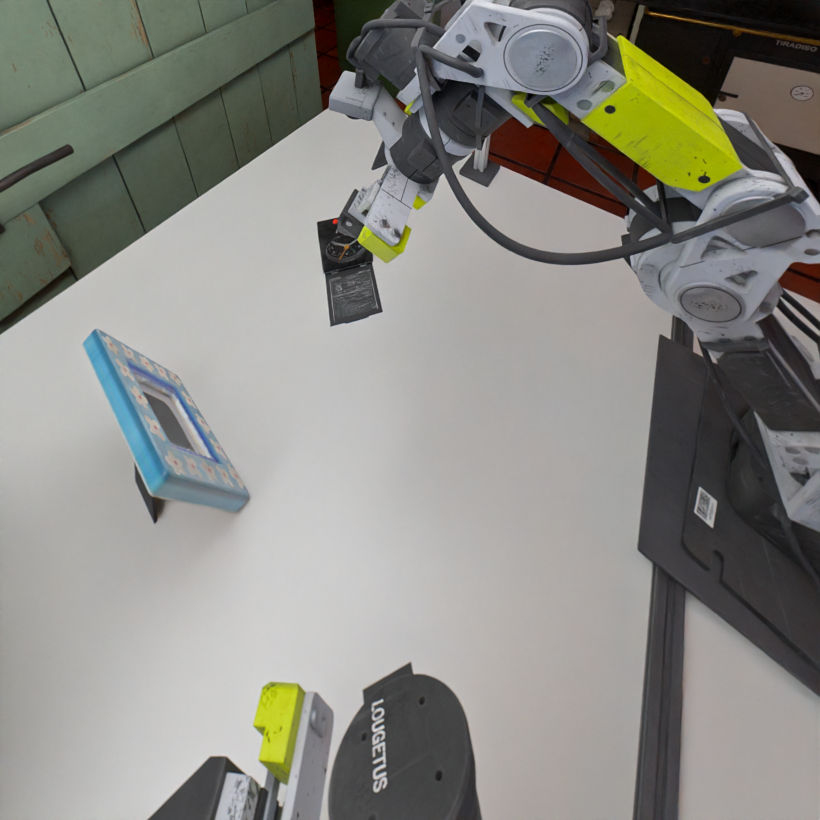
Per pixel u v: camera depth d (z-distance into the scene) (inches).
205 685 11.84
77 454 16.36
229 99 38.93
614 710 11.48
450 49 9.69
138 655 12.29
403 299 21.89
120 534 14.45
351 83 12.81
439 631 12.64
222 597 13.23
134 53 29.44
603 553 14.02
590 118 9.40
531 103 9.58
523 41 8.86
